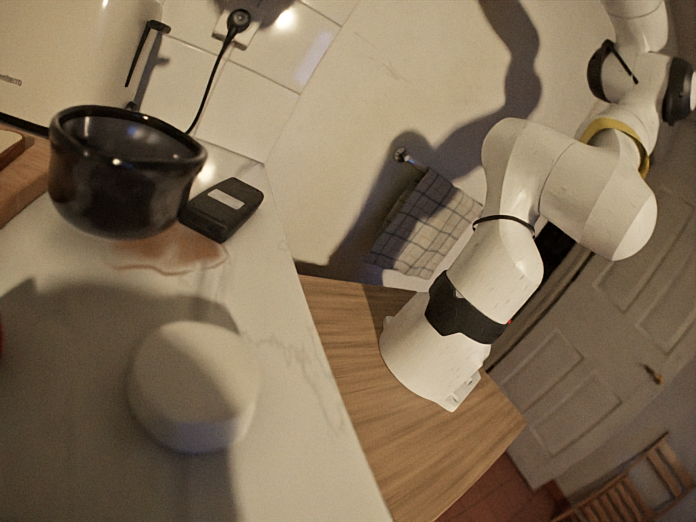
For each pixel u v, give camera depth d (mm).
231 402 115
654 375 950
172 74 384
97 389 98
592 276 1415
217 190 289
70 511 51
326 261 756
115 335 126
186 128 450
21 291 99
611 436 1182
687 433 795
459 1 454
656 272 1097
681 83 215
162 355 113
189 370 115
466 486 260
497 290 316
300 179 600
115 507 65
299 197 624
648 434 996
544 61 597
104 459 77
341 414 172
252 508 97
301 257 721
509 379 1700
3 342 68
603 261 1374
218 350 134
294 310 237
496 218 319
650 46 245
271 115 495
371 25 450
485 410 409
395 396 342
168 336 123
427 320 368
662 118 281
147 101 392
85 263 144
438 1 446
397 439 283
